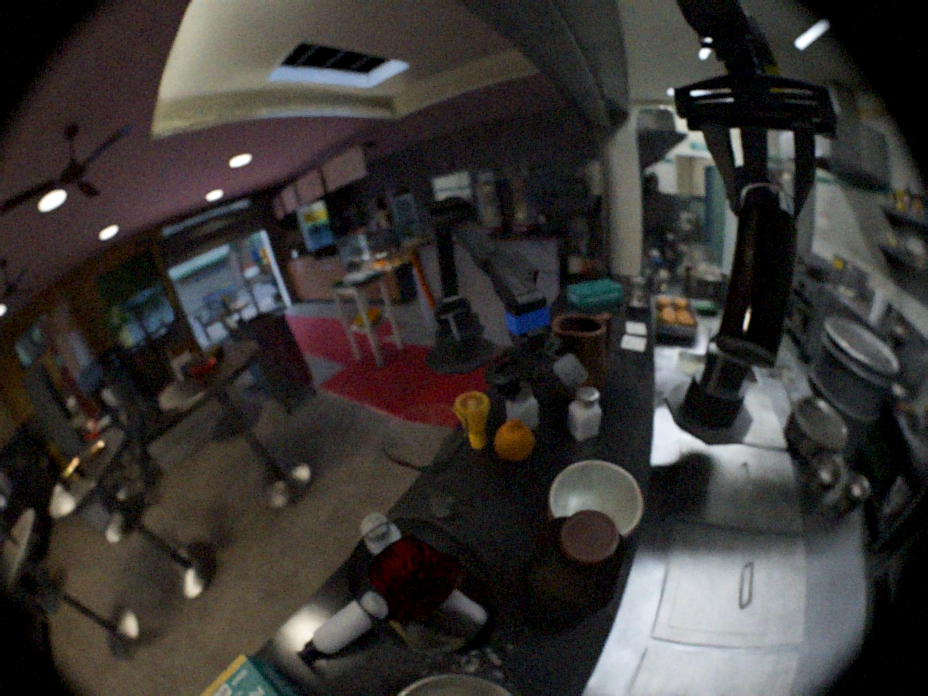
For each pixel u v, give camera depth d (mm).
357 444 2078
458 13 1398
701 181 4493
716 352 412
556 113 3661
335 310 5313
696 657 187
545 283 2357
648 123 961
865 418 433
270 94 1971
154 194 2259
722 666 145
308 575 1198
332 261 5149
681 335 965
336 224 7185
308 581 1166
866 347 481
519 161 4518
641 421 504
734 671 122
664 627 262
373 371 2981
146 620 686
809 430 367
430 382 2617
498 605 291
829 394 685
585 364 515
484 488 463
